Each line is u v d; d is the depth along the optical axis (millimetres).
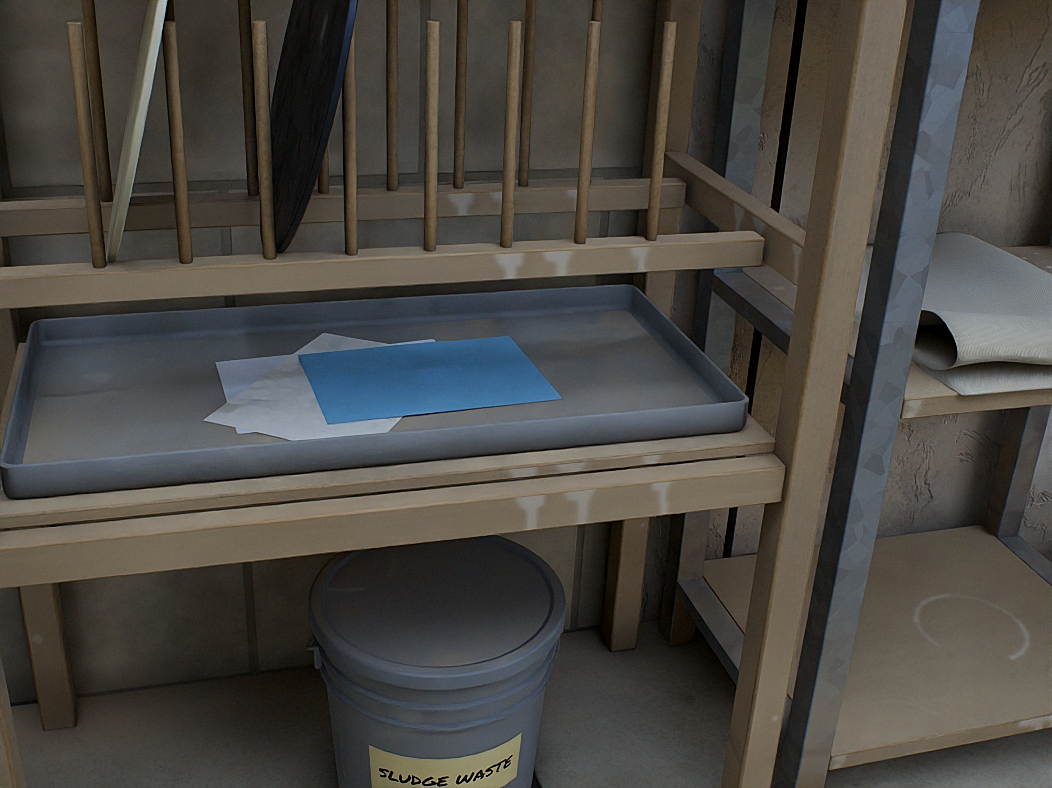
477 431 952
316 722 1353
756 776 1144
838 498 1076
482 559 1244
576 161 1256
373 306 1190
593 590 1508
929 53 892
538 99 1216
